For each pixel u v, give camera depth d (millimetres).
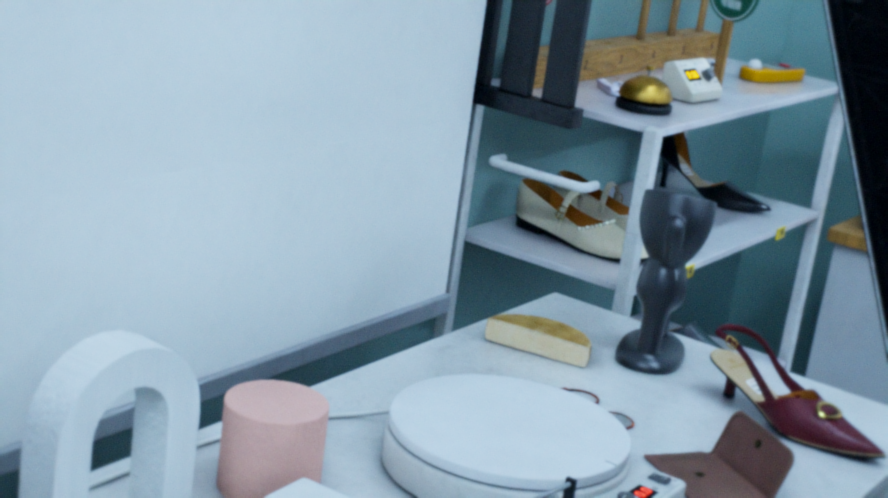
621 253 2249
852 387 2826
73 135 1513
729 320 3481
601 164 2712
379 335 2076
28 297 1524
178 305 1719
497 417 1522
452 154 2119
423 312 2157
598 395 1758
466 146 2239
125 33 1533
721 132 3135
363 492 1440
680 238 1809
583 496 1420
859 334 2800
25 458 1185
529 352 1864
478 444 1452
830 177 2720
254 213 1787
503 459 1427
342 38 1835
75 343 1598
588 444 1487
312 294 1932
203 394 1789
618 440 1507
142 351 1198
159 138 1617
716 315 3412
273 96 1757
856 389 2822
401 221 2058
